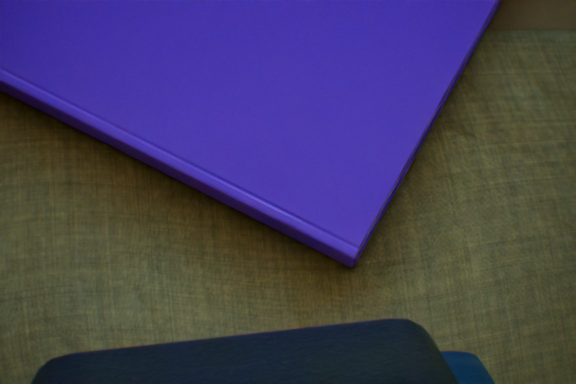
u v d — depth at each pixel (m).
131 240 0.427
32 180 0.434
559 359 0.412
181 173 0.421
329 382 0.098
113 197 0.432
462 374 0.212
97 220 0.430
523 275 0.421
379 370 0.100
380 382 0.097
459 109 0.439
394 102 0.427
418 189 0.430
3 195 0.433
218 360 0.107
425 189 0.430
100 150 0.437
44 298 0.422
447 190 0.430
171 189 0.432
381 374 0.099
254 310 0.419
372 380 0.098
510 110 0.438
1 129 0.440
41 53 0.435
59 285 0.423
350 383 0.097
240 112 0.427
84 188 0.433
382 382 0.097
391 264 0.423
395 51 0.433
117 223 0.429
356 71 0.431
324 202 0.416
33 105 0.437
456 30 0.435
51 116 0.437
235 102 0.428
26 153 0.437
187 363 0.107
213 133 0.424
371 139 0.423
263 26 0.437
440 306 0.418
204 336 0.417
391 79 0.430
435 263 0.422
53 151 0.437
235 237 0.426
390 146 0.422
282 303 0.420
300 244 0.425
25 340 0.417
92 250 0.426
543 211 0.428
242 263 0.424
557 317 0.416
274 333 0.114
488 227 0.426
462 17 0.437
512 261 0.422
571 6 0.452
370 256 0.424
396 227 0.427
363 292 0.420
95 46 0.435
